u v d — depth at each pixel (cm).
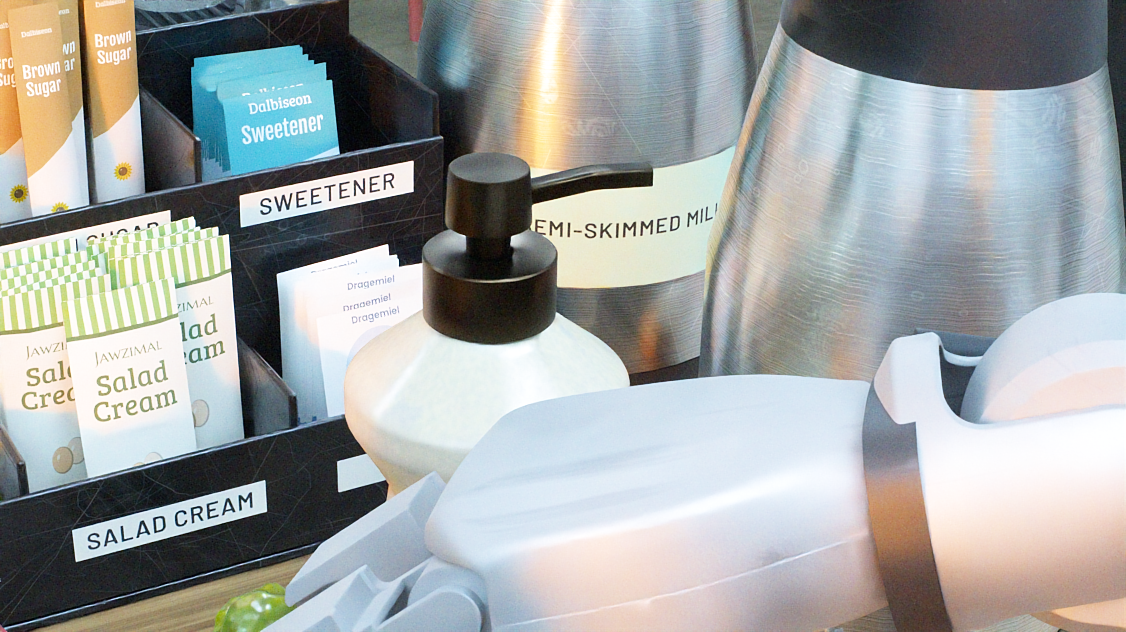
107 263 61.7
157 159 67.3
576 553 35.9
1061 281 51.9
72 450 61.5
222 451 60.2
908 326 51.6
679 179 68.5
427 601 36.7
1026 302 51.6
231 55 70.5
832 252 51.8
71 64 63.9
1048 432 35.7
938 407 36.5
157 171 67.6
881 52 50.1
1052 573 36.1
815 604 36.9
